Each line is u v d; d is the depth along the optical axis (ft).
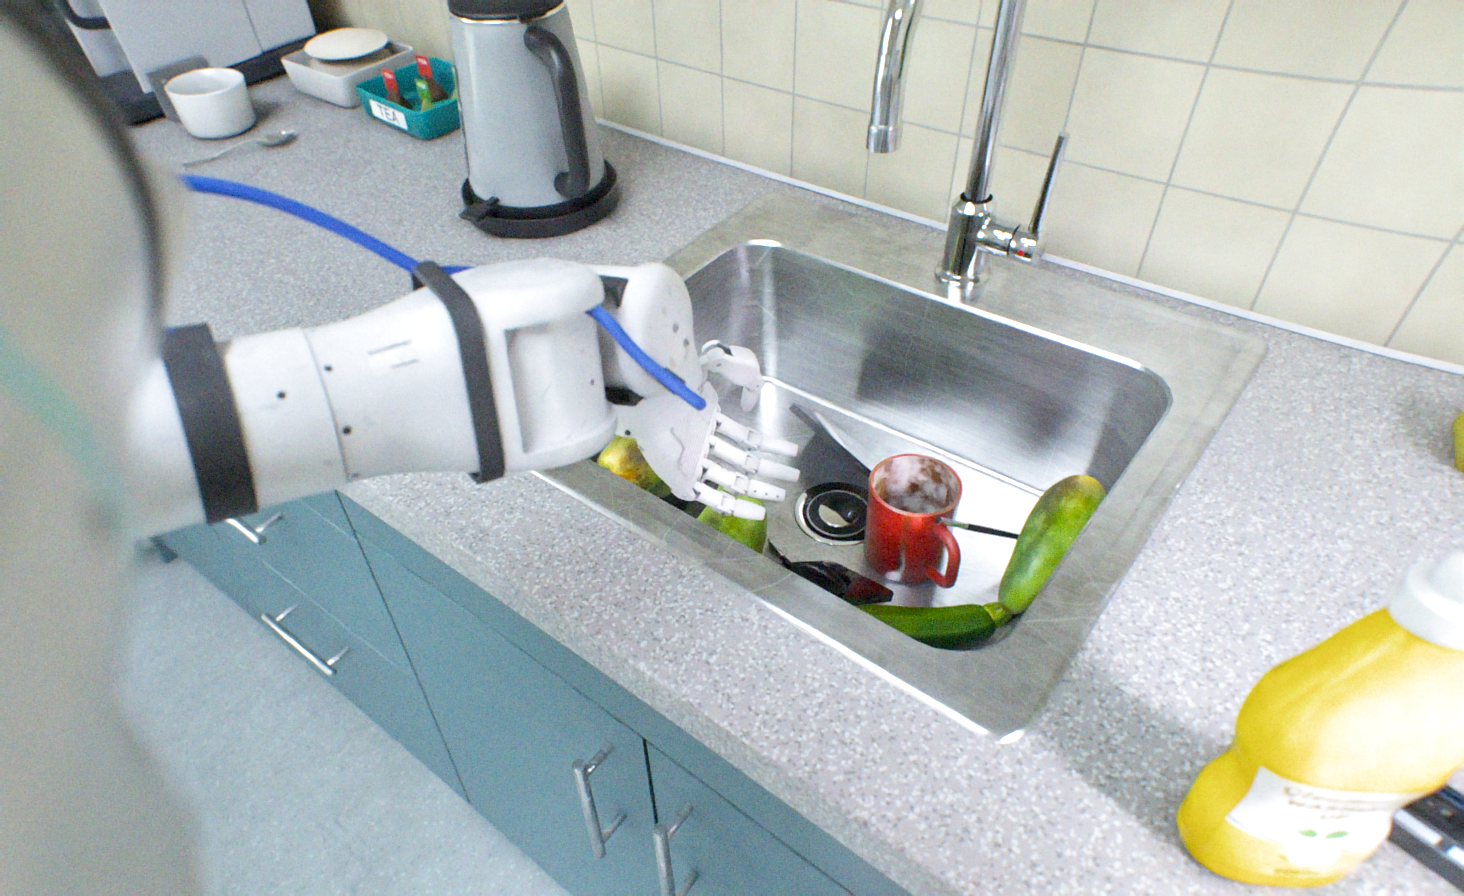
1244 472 2.362
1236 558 2.165
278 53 4.583
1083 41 2.697
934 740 1.864
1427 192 2.423
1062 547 2.653
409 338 1.461
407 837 4.924
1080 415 2.878
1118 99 2.722
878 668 1.977
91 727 0.300
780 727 1.899
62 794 0.271
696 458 2.225
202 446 1.328
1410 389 2.554
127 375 0.422
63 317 0.364
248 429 1.360
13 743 0.249
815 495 3.160
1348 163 2.478
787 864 2.426
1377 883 1.651
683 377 1.876
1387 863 1.674
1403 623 1.249
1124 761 1.817
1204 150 2.657
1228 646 1.995
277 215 3.615
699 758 2.414
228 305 3.166
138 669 5.806
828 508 3.101
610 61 3.885
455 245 3.397
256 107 4.382
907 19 2.068
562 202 3.371
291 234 3.503
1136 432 2.749
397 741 4.869
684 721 2.024
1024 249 2.825
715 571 2.192
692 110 3.746
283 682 5.673
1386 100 2.371
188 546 5.509
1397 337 2.631
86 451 0.327
